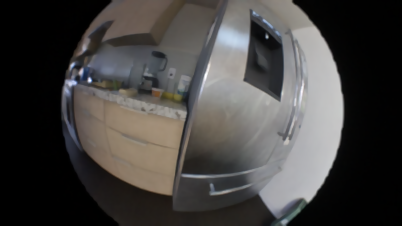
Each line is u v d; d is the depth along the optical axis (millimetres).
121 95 296
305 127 436
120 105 294
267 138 301
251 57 307
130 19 329
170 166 429
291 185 304
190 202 330
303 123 472
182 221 287
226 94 226
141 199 367
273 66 316
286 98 285
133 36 481
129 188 406
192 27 781
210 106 225
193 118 227
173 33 763
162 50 789
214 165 272
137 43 652
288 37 229
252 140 281
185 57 860
